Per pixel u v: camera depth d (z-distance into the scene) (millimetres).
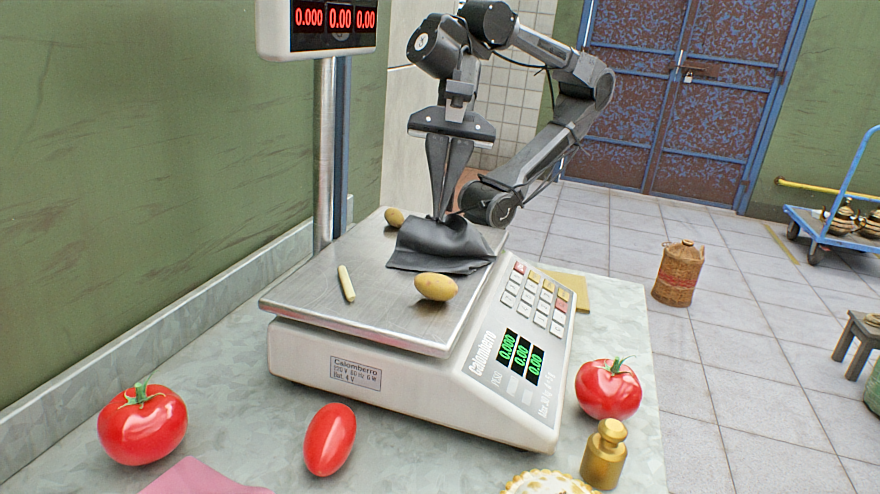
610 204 4231
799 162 4033
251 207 761
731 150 4175
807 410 2035
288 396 591
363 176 1132
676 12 3947
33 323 469
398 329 524
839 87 3783
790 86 3873
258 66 709
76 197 486
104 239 526
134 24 508
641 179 4457
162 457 477
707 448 1794
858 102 3781
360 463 514
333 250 675
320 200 669
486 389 522
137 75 524
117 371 553
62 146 462
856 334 2261
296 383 607
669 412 1951
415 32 705
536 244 3314
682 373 2188
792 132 3975
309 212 932
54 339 493
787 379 2218
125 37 501
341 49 610
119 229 542
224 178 689
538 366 594
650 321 2562
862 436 1921
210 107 636
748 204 4255
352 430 503
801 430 1923
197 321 665
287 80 782
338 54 609
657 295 2767
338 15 584
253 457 507
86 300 520
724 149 4187
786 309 2823
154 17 529
